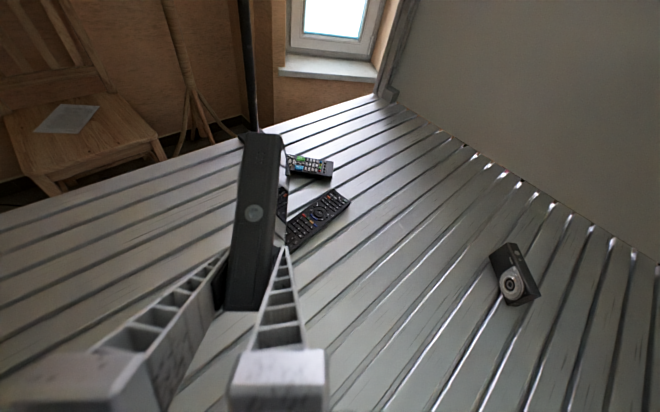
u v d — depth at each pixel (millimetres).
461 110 707
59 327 309
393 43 735
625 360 395
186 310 90
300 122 675
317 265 416
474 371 351
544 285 462
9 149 1170
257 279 119
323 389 60
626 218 552
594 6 458
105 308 329
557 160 597
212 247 407
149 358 71
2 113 994
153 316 91
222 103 1738
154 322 92
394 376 332
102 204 426
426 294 426
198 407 282
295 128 659
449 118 741
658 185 496
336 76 1408
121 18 1144
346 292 407
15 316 309
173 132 1635
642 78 454
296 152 593
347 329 371
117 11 1121
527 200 614
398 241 474
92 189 441
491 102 644
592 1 458
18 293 325
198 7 1308
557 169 604
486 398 333
